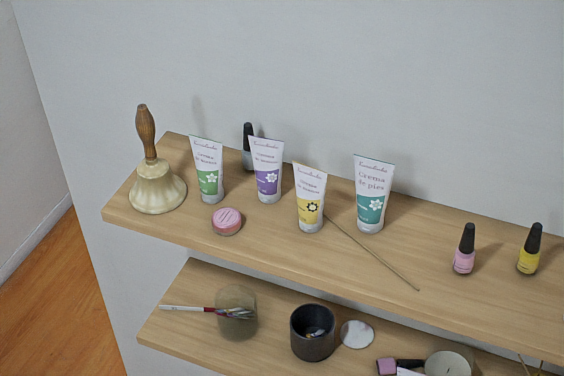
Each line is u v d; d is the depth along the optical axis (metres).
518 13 0.869
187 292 1.384
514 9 0.868
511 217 1.070
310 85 1.058
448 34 0.922
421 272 1.017
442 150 1.041
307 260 1.037
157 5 1.074
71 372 2.788
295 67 1.048
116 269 1.582
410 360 1.253
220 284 1.395
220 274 1.411
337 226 1.079
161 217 1.101
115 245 1.524
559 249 1.038
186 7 1.056
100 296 3.029
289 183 1.142
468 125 0.997
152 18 1.093
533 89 0.925
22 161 3.015
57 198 3.292
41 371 2.795
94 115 1.286
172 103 1.192
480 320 0.961
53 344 2.876
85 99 1.268
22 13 1.194
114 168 1.360
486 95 0.957
